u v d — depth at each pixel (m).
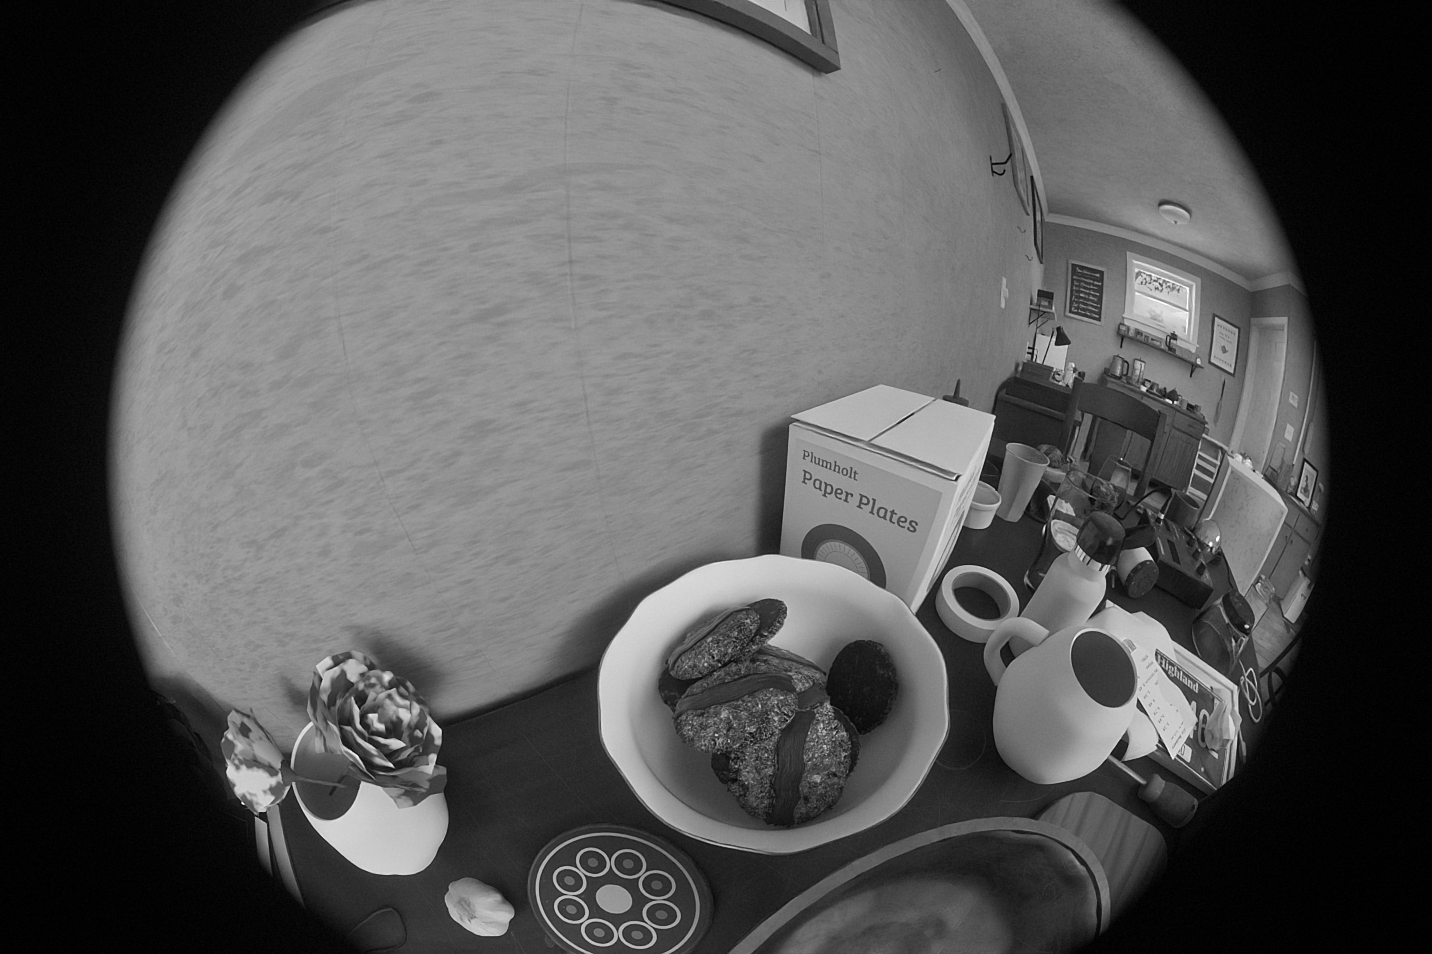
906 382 0.522
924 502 0.227
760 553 0.421
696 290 0.249
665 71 0.152
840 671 0.244
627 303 0.222
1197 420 0.998
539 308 0.188
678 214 0.216
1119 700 0.105
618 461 0.262
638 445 0.268
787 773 0.141
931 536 0.229
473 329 0.167
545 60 0.105
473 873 0.081
